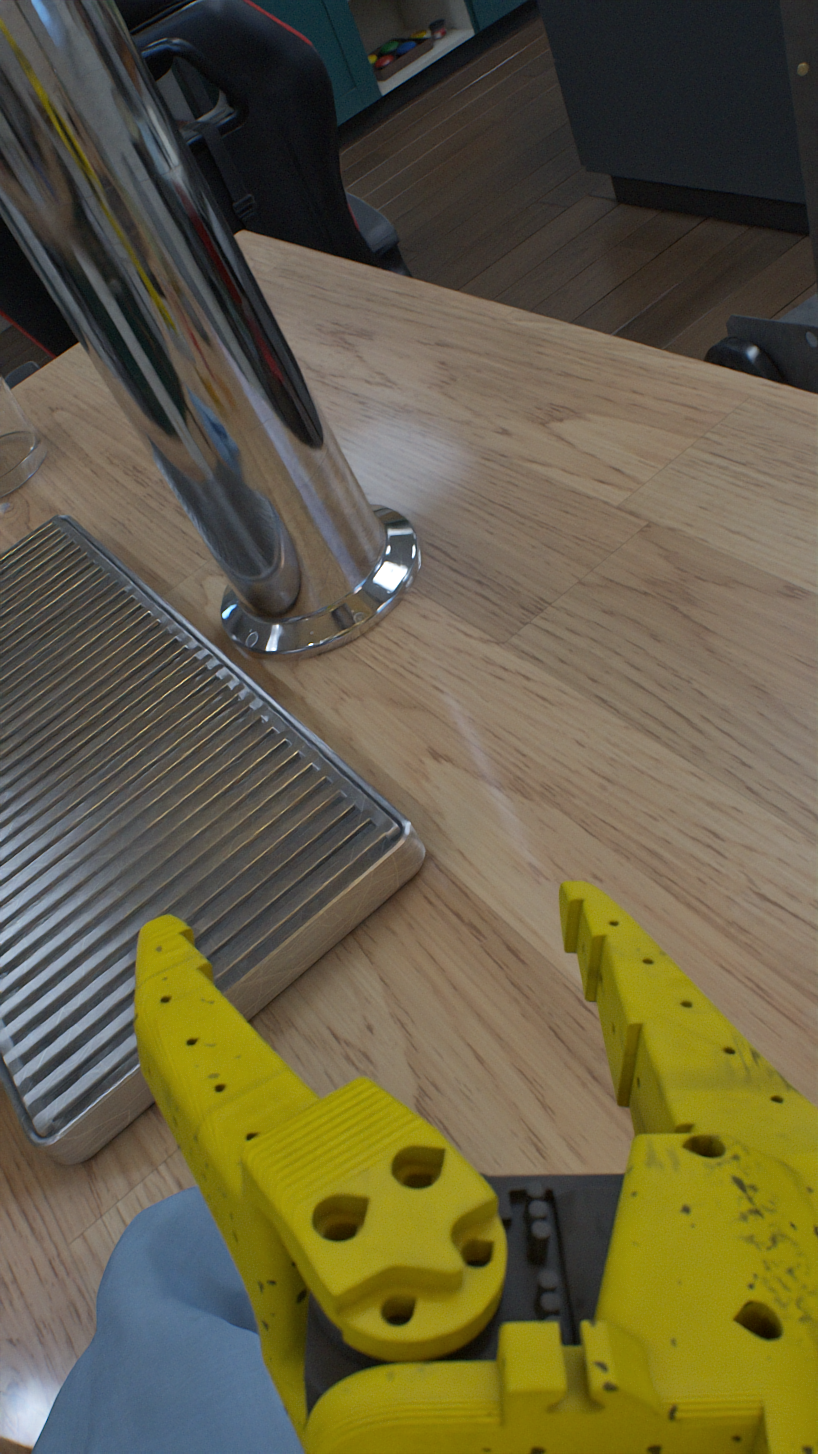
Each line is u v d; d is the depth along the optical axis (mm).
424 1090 362
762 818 382
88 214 398
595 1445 100
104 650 557
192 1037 154
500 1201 124
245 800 477
